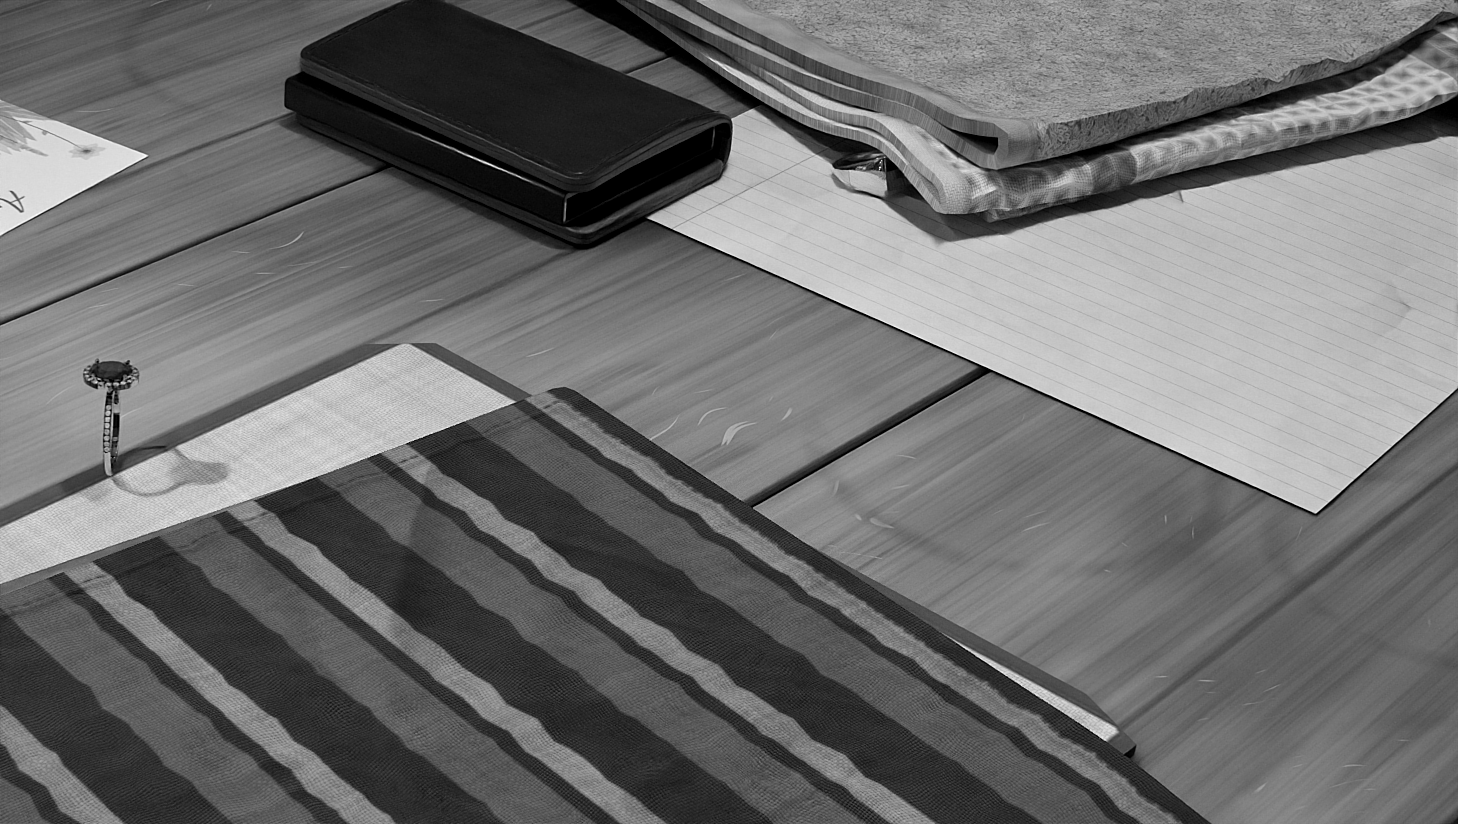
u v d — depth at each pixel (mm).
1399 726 576
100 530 587
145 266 691
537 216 721
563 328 683
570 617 572
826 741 545
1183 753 562
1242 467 656
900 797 532
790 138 781
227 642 553
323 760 525
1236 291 730
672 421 652
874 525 623
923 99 755
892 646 573
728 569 591
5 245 693
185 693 538
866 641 574
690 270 713
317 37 812
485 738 536
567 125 731
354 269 698
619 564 589
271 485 608
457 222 724
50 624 552
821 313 701
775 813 525
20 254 690
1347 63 818
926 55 794
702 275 712
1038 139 741
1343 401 687
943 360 687
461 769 527
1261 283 735
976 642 583
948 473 644
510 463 618
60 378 643
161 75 782
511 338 677
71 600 560
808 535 617
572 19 838
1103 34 819
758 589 586
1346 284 739
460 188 734
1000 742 549
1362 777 560
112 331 662
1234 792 553
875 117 758
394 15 776
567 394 644
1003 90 778
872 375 678
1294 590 616
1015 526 627
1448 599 618
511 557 587
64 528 587
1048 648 589
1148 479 649
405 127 738
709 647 567
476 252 711
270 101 774
